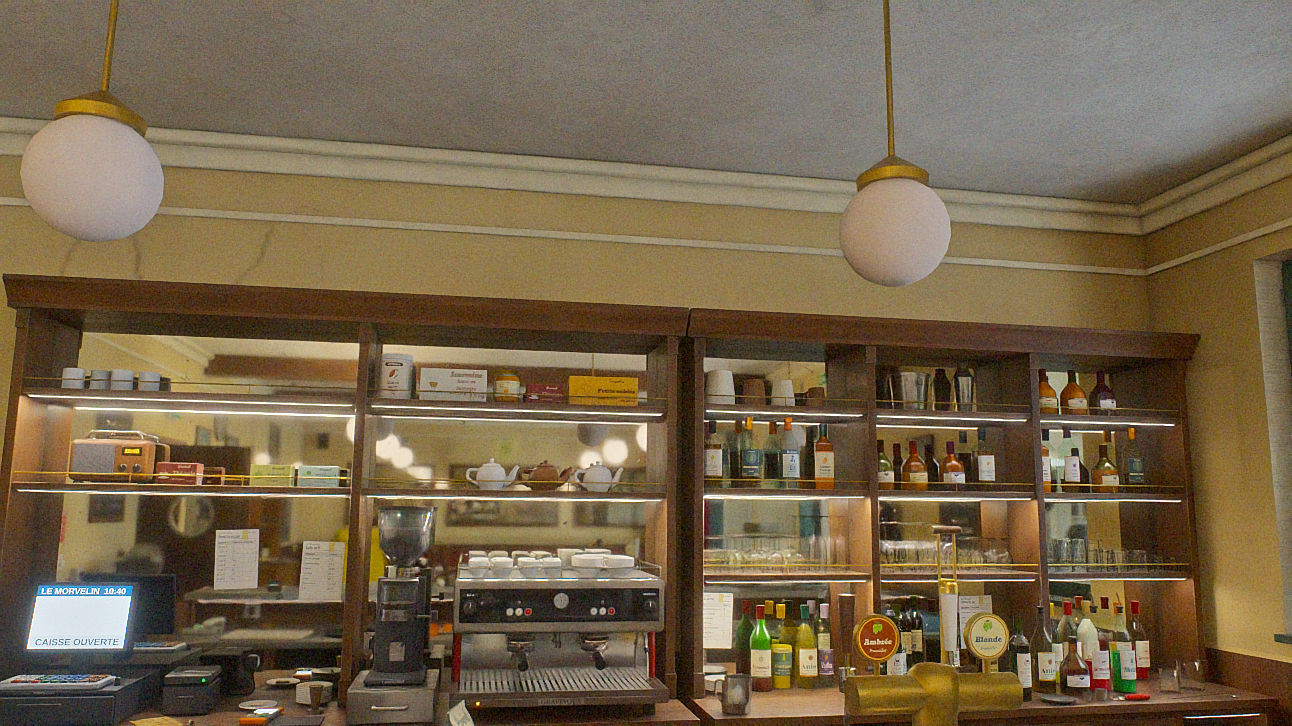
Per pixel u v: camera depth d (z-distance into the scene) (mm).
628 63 2949
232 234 3537
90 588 3045
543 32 2761
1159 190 4034
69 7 2633
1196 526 3892
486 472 3405
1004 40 2773
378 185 3668
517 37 2792
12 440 3066
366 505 3424
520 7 2624
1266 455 3555
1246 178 3656
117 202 1348
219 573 3319
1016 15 2632
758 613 3545
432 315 3354
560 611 3093
